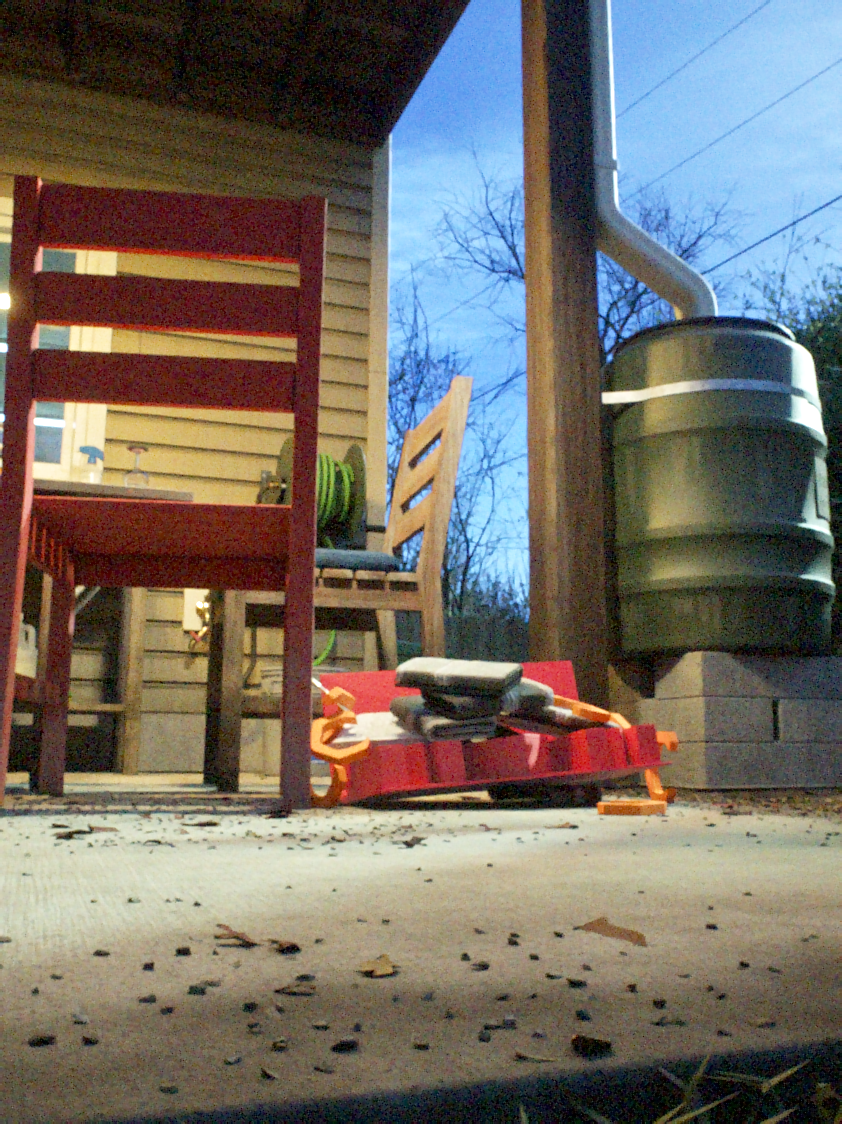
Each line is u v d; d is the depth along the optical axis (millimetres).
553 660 2393
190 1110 234
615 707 2665
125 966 387
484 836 1000
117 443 3906
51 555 1720
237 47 4167
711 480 2413
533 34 2731
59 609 1851
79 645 3722
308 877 668
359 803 1607
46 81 4035
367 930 472
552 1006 332
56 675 1831
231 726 2038
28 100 4004
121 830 1030
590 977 375
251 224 1544
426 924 490
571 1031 302
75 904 539
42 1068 261
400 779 1433
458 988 357
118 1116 229
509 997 344
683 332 2531
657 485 2468
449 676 1500
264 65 4280
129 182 4074
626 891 608
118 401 1517
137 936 450
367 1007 330
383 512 4200
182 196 1530
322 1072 262
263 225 1547
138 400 1521
